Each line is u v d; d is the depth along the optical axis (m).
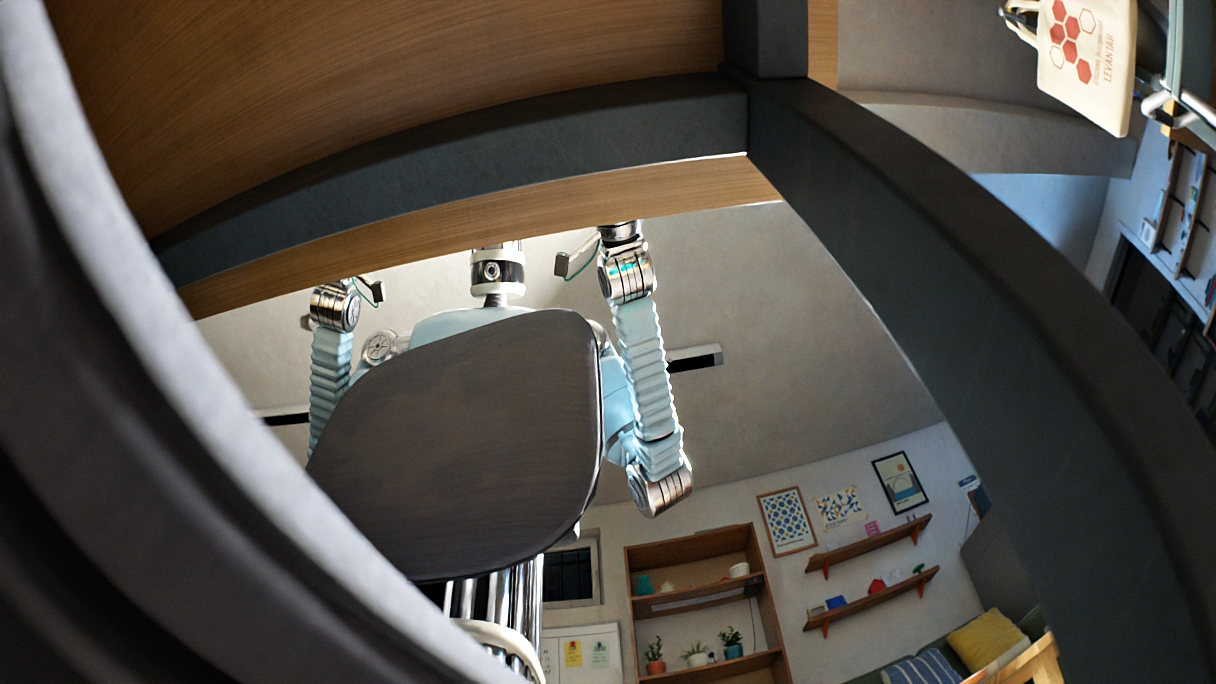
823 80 0.259
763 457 3.012
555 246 2.086
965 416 0.085
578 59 0.251
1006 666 0.719
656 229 2.069
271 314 2.164
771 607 2.136
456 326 0.853
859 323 2.435
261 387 2.443
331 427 0.549
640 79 0.254
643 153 0.224
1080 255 2.240
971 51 1.561
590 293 2.230
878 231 0.119
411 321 2.253
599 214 0.305
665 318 2.334
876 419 2.927
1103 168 1.604
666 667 2.265
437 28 0.233
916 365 0.107
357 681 0.053
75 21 0.147
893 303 0.116
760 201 0.305
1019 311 0.065
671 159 0.226
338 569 0.051
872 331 2.475
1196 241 0.966
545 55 0.248
